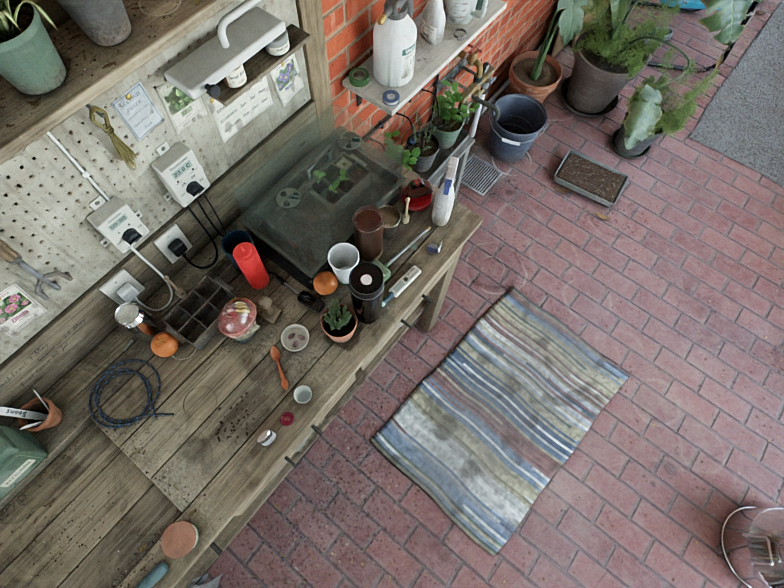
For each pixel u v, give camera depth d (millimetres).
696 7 2505
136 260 1118
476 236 2339
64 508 1060
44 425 1042
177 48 885
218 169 1174
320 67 1238
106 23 673
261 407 1124
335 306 1106
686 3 2496
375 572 1752
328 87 1319
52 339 1054
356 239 1202
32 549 1026
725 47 2901
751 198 2448
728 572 1762
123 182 968
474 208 2407
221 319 1084
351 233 1247
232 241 1229
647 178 2493
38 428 1037
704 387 2044
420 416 1974
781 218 2400
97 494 1072
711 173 2511
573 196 2442
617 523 1826
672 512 1843
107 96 831
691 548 1793
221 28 864
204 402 1128
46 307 1001
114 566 1015
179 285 1251
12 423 1104
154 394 1134
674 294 2221
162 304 1229
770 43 2910
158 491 1075
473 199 2428
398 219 1272
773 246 2335
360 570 1754
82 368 1158
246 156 1226
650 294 2220
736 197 2449
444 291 1766
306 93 1274
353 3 1268
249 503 1159
